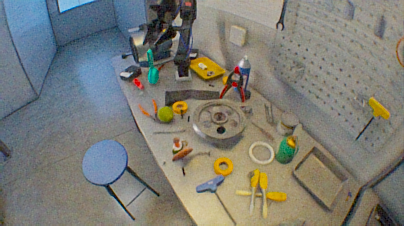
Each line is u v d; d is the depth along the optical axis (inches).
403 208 8.24
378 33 10.45
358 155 17.96
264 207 16.30
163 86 35.36
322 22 16.96
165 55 43.28
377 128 13.94
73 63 117.90
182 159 23.06
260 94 34.44
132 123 71.51
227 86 30.18
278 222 15.98
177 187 19.95
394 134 11.72
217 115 25.50
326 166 20.79
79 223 37.30
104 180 28.91
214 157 23.37
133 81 36.79
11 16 46.66
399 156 10.55
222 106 27.37
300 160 20.72
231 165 21.60
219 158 22.42
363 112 16.21
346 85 17.23
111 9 173.48
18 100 72.16
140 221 41.98
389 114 11.18
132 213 43.63
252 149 24.29
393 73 10.25
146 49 37.36
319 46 18.96
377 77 12.59
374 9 9.59
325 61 19.02
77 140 62.55
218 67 39.48
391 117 11.64
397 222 8.25
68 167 52.31
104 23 179.38
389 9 7.68
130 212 43.79
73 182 48.11
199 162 22.76
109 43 144.36
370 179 15.85
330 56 18.03
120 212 43.28
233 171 21.71
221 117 25.21
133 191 49.33
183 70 35.69
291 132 25.21
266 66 30.24
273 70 28.25
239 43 31.80
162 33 20.17
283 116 25.43
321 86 21.01
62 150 57.68
